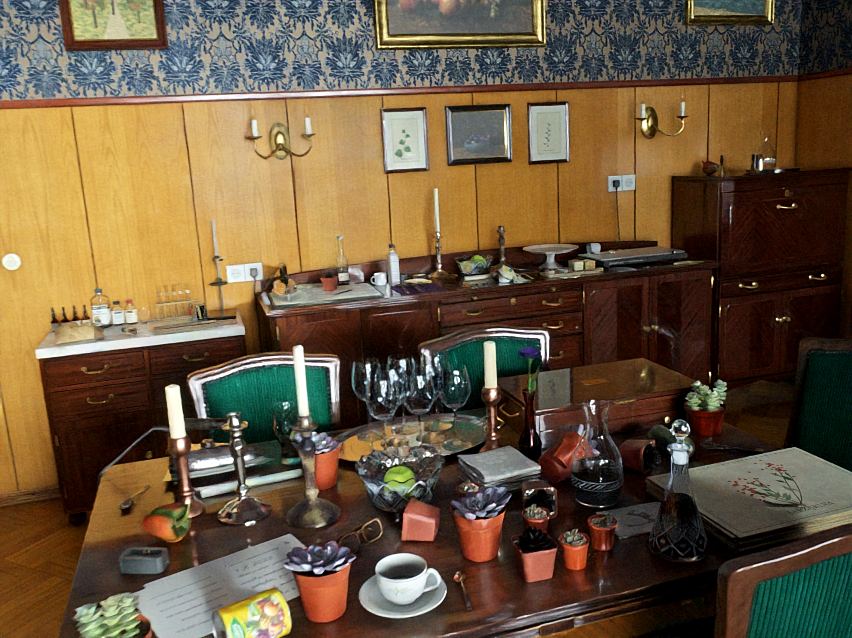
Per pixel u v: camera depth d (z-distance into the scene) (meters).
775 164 4.544
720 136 4.393
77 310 3.560
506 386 2.129
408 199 3.924
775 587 1.079
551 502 1.554
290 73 3.659
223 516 1.641
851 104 4.139
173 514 1.544
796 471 1.641
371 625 1.247
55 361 3.193
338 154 3.778
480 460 1.760
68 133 3.412
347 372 3.430
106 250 3.548
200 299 3.713
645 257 3.905
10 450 3.587
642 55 4.177
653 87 4.212
